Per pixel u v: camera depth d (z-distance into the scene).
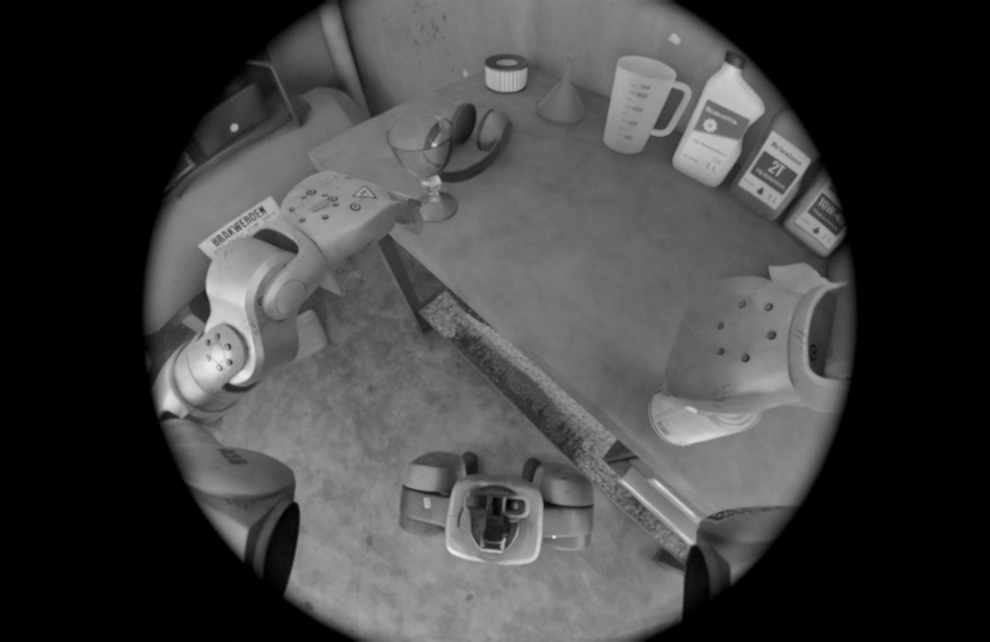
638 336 0.409
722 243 0.492
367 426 1.186
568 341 0.406
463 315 1.215
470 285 0.450
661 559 0.931
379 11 1.059
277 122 1.059
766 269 0.467
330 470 1.102
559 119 0.655
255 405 1.214
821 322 0.130
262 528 0.114
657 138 0.643
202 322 1.237
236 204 1.073
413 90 1.280
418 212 0.322
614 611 0.878
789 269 0.438
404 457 1.132
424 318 1.223
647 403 0.366
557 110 0.649
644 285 0.449
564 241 0.491
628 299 0.438
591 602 0.897
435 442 1.160
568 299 0.438
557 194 0.545
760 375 0.137
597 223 0.510
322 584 0.907
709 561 0.113
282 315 0.201
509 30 0.782
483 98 0.720
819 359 0.129
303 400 1.231
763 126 0.523
